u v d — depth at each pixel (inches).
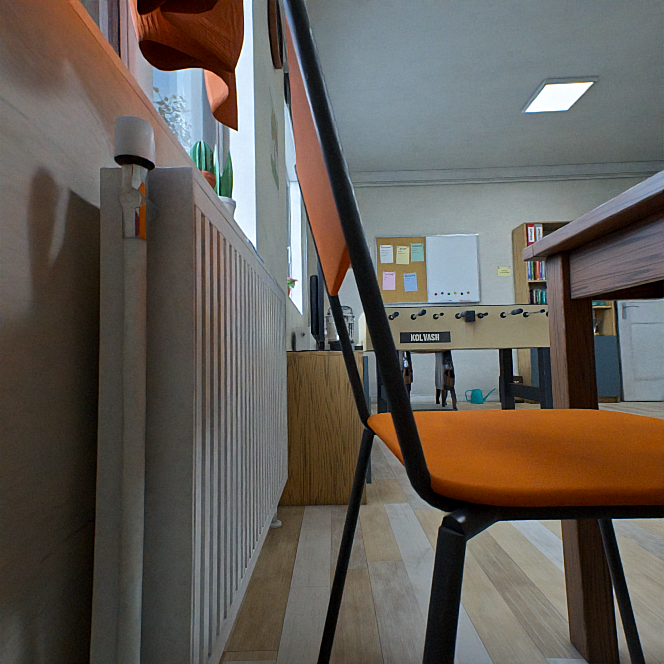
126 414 16.31
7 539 14.48
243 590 26.84
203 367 19.52
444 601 9.88
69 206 18.06
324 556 44.75
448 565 10.01
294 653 30.52
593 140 171.13
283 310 51.44
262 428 34.96
